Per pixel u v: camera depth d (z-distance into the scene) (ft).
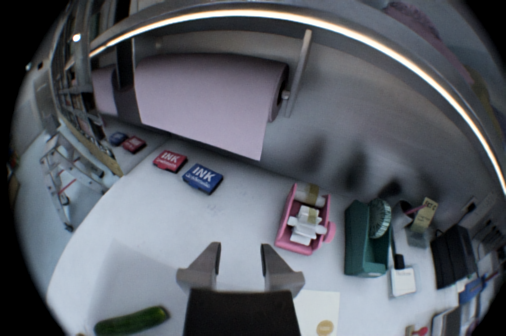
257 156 0.802
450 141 0.691
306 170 1.353
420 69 0.243
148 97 0.741
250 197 1.209
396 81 0.681
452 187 0.879
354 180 1.263
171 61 0.612
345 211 1.222
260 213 1.119
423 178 0.991
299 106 1.021
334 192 1.415
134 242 0.718
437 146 0.779
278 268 0.351
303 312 0.639
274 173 1.460
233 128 0.733
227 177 1.316
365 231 0.827
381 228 0.791
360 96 0.841
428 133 0.767
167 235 0.835
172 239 0.827
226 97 0.637
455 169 0.776
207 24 0.533
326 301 0.694
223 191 1.200
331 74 0.818
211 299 0.221
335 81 0.838
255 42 0.805
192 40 0.853
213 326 0.170
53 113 4.680
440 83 0.214
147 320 0.351
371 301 0.674
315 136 1.129
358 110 0.903
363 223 0.887
